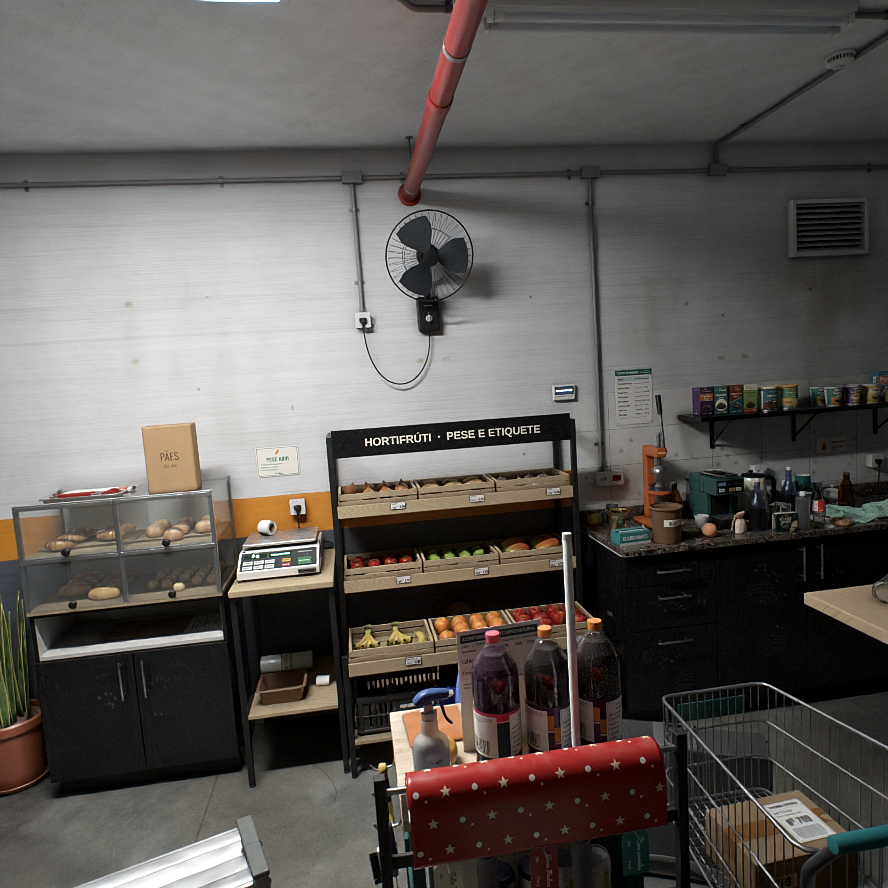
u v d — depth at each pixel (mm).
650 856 2186
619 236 3399
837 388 3443
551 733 1368
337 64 2302
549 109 2827
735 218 3485
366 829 2532
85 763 2826
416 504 3059
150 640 2879
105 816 2713
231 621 2988
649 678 3048
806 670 3171
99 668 2794
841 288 3619
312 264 3182
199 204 3078
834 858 1053
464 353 3338
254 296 3157
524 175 3272
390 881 1112
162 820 2664
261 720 3370
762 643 3120
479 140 3150
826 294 3609
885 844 1032
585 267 3388
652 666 3044
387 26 2075
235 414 3198
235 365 3175
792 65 2549
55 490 3109
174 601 2831
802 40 2349
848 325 3647
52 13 1888
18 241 2979
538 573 3518
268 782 2872
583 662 1390
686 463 3584
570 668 1296
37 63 2162
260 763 3021
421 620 3114
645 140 3304
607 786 1126
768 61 2500
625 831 1139
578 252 3375
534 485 3164
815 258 3577
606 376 3465
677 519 2998
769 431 3639
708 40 2303
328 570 2945
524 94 2656
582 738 1417
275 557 2921
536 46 2266
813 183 3532
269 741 3203
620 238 3401
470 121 2904
